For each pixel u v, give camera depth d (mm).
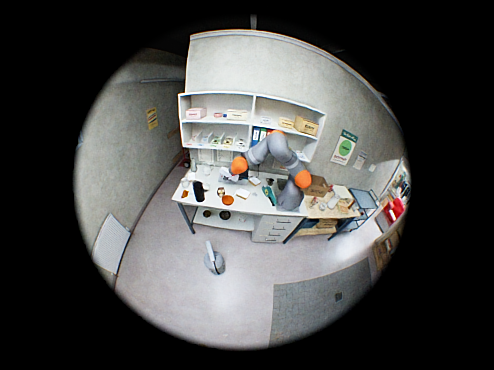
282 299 1034
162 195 2229
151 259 1231
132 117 1180
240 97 1025
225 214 1788
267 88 941
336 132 1110
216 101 1061
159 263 1229
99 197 771
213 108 1114
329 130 1117
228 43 601
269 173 1614
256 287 1201
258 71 824
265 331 619
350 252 1461
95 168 677
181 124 1017
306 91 887
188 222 1490
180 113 940
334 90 779
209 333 547
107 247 712
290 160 786
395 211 1515
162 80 1450
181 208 1279
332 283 1078
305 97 934
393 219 1410
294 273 1345
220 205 1144
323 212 1213
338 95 802
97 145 645
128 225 1369
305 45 488
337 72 605
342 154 1275
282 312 862
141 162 1700
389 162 1081
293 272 1359
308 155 1202
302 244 1727
